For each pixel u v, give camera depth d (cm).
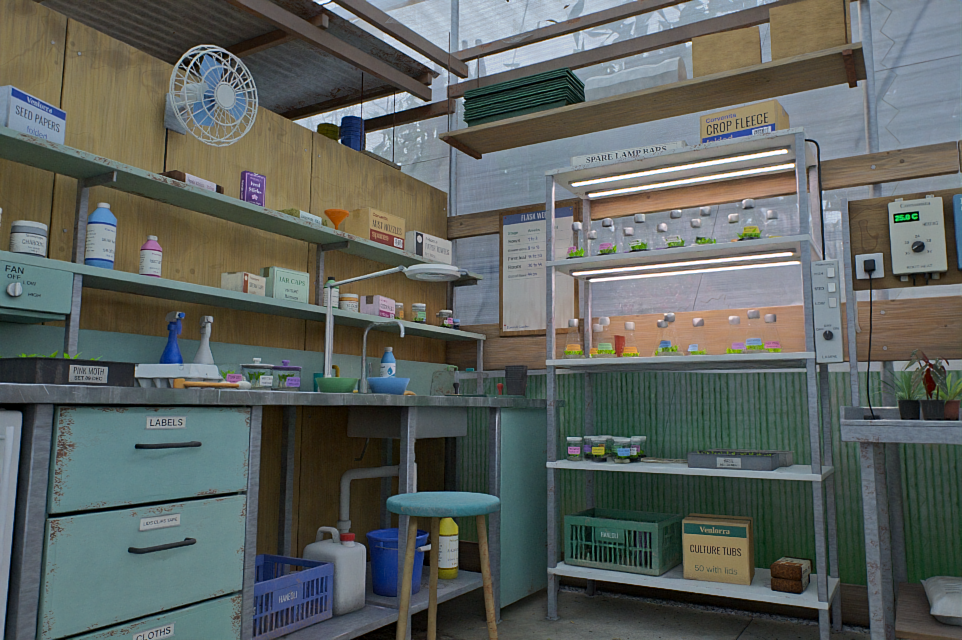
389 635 271.7
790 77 290.5
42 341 202.0
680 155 290.8
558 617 294.3
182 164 252.3
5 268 176.9
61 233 214.6
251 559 184.9
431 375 364.1
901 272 243.1
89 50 225.5
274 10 309.4
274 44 348.7
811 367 255.4
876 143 300.2
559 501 343.6
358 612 235.5
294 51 372.2
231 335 266.1
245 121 277.9
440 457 377.6
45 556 141.9
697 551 276.4
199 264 255.9
